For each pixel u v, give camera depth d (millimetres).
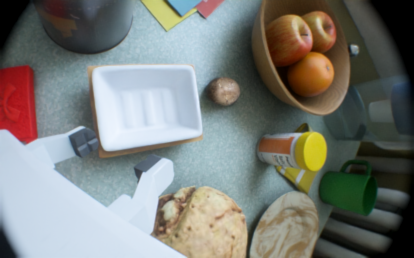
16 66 173
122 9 169
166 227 179
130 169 242
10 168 90
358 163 384
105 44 212
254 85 326
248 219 322
